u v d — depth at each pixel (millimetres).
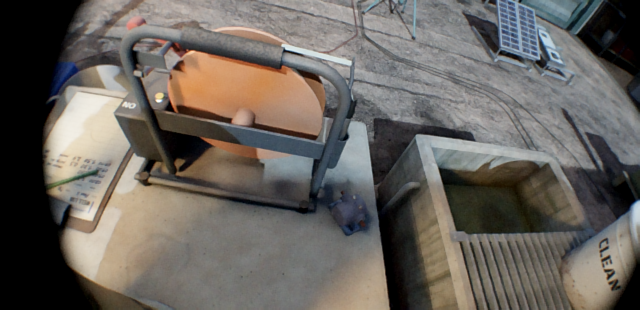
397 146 1363
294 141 421
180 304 388
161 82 457
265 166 583
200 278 420
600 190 1651
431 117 1586
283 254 483
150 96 432
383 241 1019
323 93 469
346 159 655
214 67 373
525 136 1755
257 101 422
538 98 2177
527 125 1848
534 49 2384
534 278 647
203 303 399
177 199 487
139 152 474
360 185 620
